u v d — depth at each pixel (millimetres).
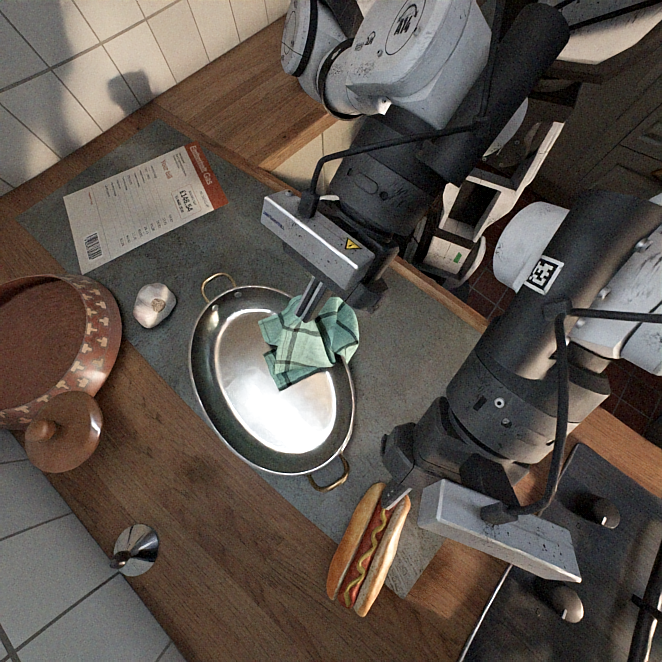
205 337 436
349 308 450
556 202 1645
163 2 560
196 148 579
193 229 514
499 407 177
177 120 615
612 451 397
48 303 454
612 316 112
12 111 502
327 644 331
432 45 164
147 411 420
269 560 360
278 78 658
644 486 383
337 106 333
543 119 436
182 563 358
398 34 180
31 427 280
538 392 164
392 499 267
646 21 304
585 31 317
